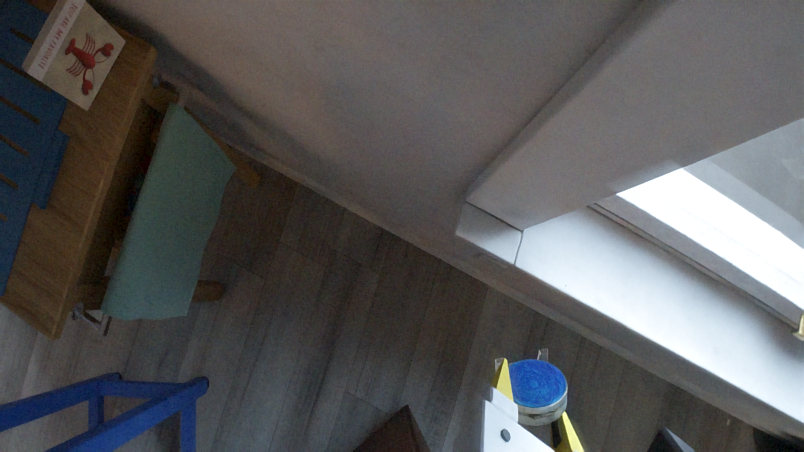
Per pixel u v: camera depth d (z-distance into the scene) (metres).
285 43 0.506
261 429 1.417
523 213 0.573
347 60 0.467
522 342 1.484
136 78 0.679
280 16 0.448
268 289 1.461
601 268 0.653
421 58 0.388
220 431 1.409
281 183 1.497
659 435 0.143
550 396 0.301
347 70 0.490
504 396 0.274
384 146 0.684
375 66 0.447
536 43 0.295
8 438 1.363
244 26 0.518
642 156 0.312
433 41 0.355
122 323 1.426
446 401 1.453
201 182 0.887
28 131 0.659
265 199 1.489
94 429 0.837
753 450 1.484
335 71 0.510
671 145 0.281
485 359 1.473
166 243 0.811
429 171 0.687
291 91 0.662
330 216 1.494
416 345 1.466
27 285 0.639
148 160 1.147
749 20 0.171
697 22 0.188
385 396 1.446
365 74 0.477
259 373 1.433
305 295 1.465
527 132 0.388
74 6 0.559
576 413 1.469
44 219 0.651
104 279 0.815
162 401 1.092
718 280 0.660
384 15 0.355
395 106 0.516
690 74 0.218
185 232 0.878
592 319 1.194
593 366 1.487
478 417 0.251
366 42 0.411
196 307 1.444
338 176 1.117
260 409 1.423
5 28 0.673
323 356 1.449
